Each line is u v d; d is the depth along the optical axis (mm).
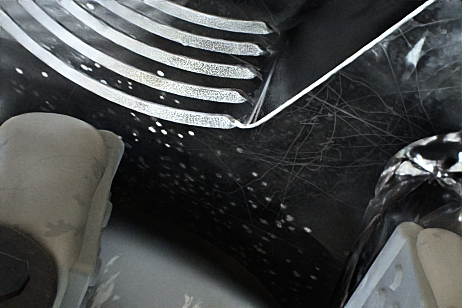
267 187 359
